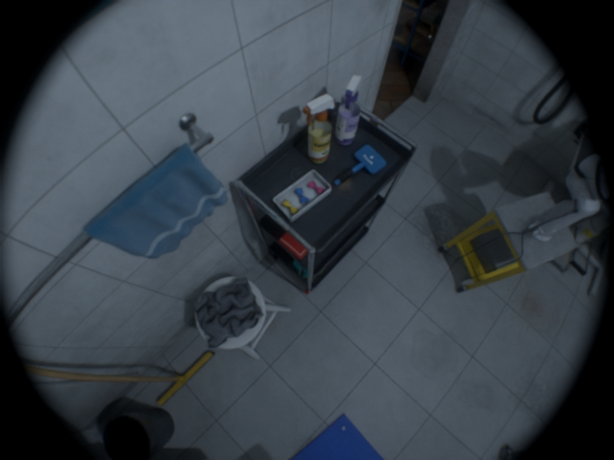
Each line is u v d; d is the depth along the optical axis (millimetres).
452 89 1976
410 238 1659
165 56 440
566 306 1482
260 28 543
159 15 380
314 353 1436
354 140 939
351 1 674
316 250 766
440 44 1620
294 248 1146
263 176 892
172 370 1407
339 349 1441
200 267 1100
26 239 446
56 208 465
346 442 1266
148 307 991
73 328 721
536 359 1383
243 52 558
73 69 338
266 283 1573
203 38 468
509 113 1768
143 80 441
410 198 1757
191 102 552
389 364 1409
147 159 565
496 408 1304
